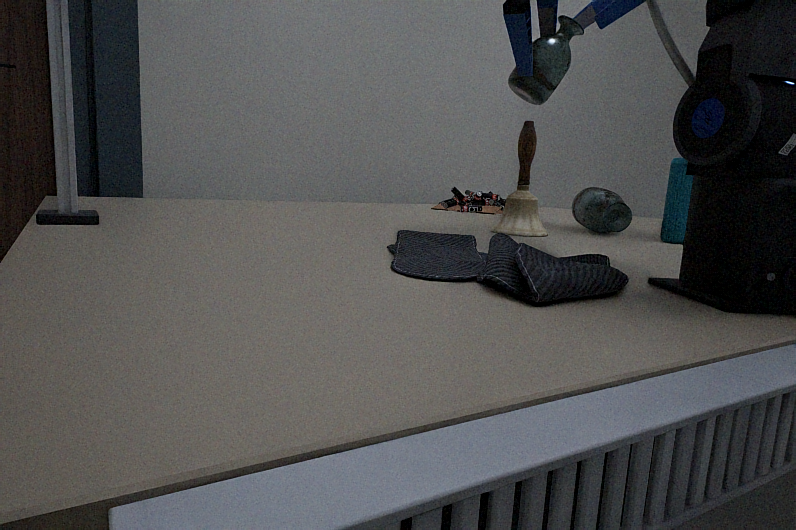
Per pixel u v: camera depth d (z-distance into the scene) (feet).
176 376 0.627
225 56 4.015
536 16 5.480
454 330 0.877
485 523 0.491
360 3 4.489
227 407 0.554
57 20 1.926
